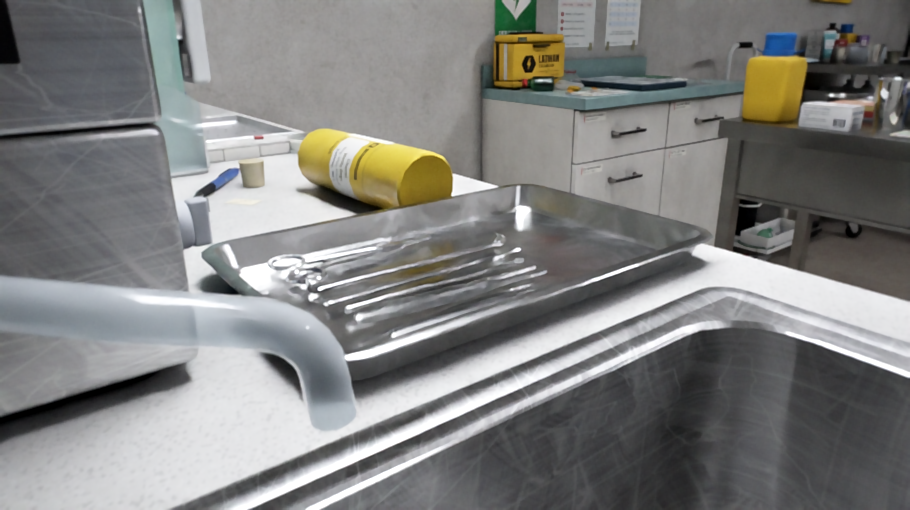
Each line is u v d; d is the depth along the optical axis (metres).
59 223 0.252
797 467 0.356
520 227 0.533
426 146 2.194
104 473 0.242
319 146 0.630
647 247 0.480
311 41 1.853
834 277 2.795
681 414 0.361
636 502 0.351
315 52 1.868
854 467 0.331
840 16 3.726
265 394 0.293
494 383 0.293
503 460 0.278
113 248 0.266
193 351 0.299
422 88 2.123
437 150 2.227
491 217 0.562
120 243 0.267
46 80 0.237
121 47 0.249
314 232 0.471
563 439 0.300
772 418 0.361
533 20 2.330
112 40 0.246
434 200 0.538
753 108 1.464
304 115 1.899
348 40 1.921
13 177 0.239
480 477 0.271
